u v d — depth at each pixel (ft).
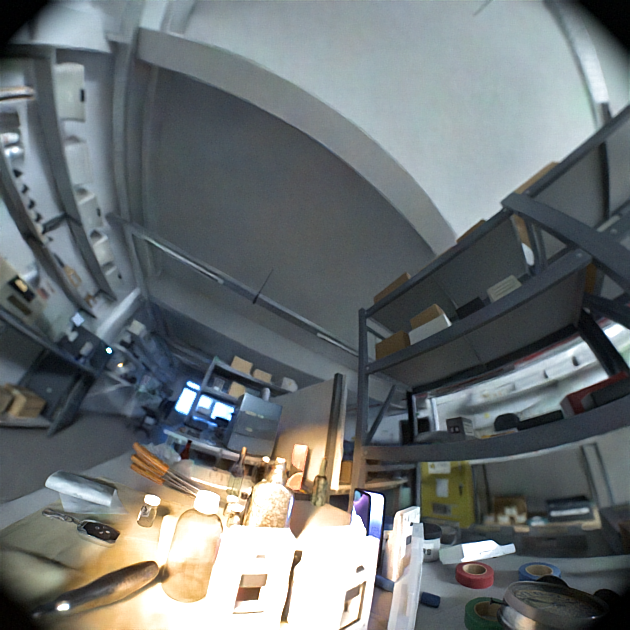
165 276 9.442
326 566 0.279
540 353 7.640
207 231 6.988
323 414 3.197
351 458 19.215
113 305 6.463
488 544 0.361
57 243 2.477
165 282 9.290
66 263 3.073
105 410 7.770
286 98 2.211
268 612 0.180
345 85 2.681
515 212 1.573
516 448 0.829
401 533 0.553
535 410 3.888
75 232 2.843
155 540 0.375
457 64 1.507
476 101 2.049
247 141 4.132
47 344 1.977
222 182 5.257
